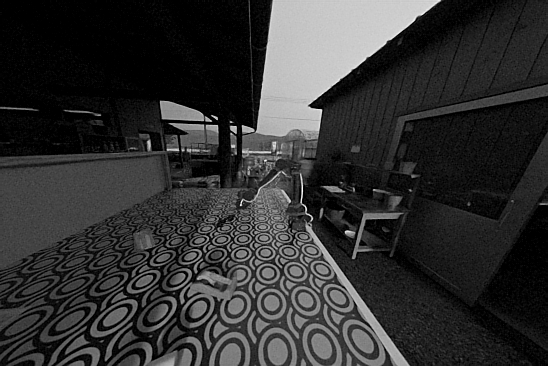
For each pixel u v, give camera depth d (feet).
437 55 4.548
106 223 2.917
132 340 1.192
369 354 1.153
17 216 1.931
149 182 4.398
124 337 1.209
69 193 2.476
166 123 18.353
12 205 1.888
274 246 2.387
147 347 1.154
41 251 2.123
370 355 1.147
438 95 4.479
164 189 5.160
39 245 2.138
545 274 4.738
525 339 3.044
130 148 11.806
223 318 1.364
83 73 9.324
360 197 5.743
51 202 2.256
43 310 1.384
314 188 11.434
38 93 7.419
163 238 2.504
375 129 6.818
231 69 5.514
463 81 3.946
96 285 1.642
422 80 4.941
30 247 2.051
